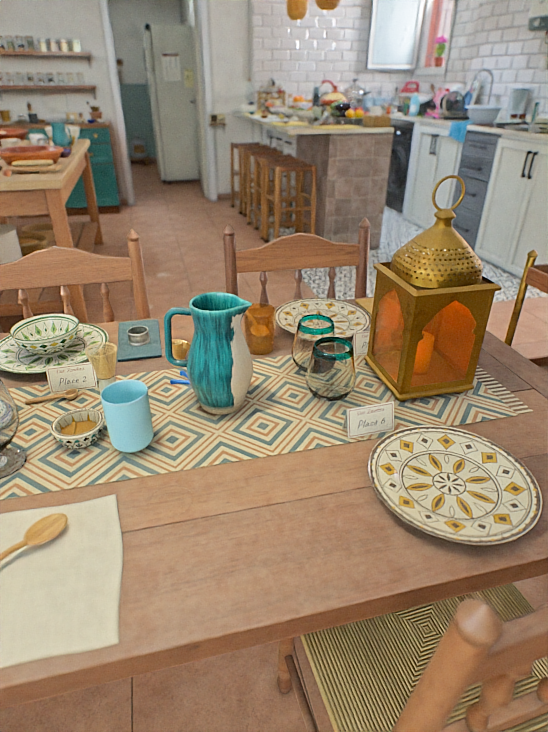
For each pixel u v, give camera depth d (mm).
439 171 4408
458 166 4114
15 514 671
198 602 559
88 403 900
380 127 3687
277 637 555
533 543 632
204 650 533
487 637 351
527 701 582
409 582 583
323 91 5550
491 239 3844
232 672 1198
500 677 485
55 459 767
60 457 771
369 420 816
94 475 736
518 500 673
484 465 743
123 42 7667
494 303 3191
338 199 3904
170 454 778
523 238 3513
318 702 1141
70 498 698
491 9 4225
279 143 5068
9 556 612
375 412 815
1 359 1005
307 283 3495
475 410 884
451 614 862
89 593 568
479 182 3881
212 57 5154
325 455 780
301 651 1243
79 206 5123
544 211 3298
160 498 699
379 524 659
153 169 7921
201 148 6069
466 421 855
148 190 6415
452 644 376
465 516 661
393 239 4470
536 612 416
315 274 3657
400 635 829
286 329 1124
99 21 4751
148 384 956
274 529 651
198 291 3358
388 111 5266
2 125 4585
